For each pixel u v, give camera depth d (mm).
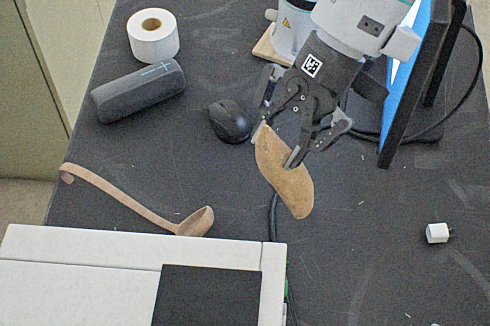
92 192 1137
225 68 1314
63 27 1819
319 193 1125
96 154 1188
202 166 1166
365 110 1222
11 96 1838
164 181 1147
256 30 1381
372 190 1126
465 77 1284
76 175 1160
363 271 1032
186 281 773
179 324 793
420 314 987
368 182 1136
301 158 813
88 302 733
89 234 787
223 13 1416
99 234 786
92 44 2083
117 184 1146
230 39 1365
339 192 1125
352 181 1138
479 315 984
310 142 800
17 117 1916
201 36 1373
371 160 1165
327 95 775
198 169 1162
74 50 1920
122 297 736
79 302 733
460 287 1012
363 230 1078
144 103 1213
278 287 739
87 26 2023
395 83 976
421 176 1142
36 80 1771
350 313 990
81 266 761
